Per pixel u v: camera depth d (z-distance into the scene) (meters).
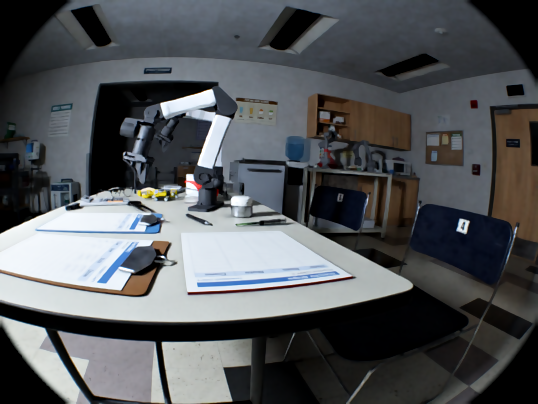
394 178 3.944
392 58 2.918
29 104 2.714
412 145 4.261
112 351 0.899
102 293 0.251
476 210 2.953
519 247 2.154
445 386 0.614
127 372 0.786
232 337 0.239
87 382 0.634
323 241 0.550
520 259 2.106
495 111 2.396
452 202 3.417
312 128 3.838
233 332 0.238
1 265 0.226
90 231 0.484
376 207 3.926
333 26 2.321
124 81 3.185
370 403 0.691
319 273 0.364
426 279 1.921
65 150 3.098
